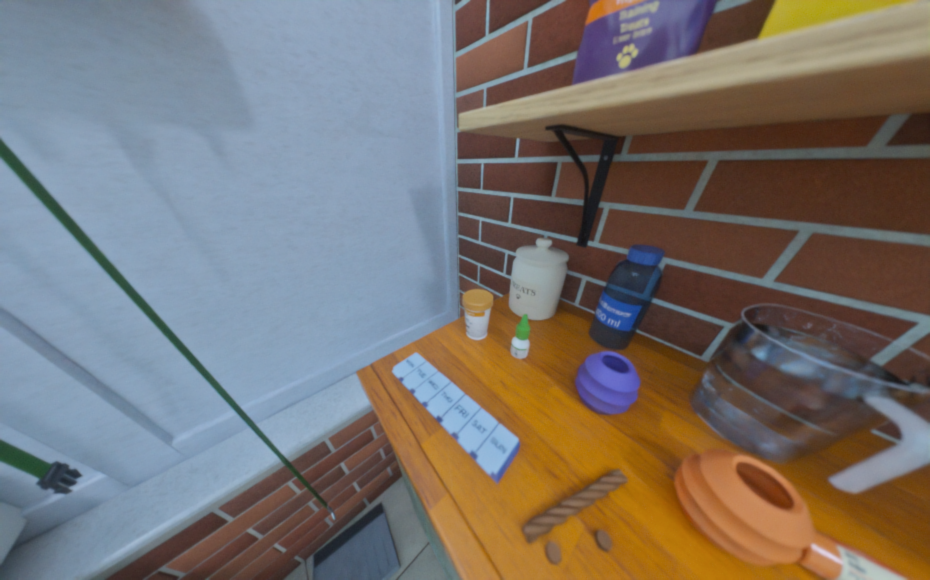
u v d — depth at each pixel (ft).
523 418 0.945
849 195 0.767
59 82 0.907
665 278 1.229
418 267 2.433
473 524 0.665
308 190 1.561
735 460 0.596
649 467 0.791
